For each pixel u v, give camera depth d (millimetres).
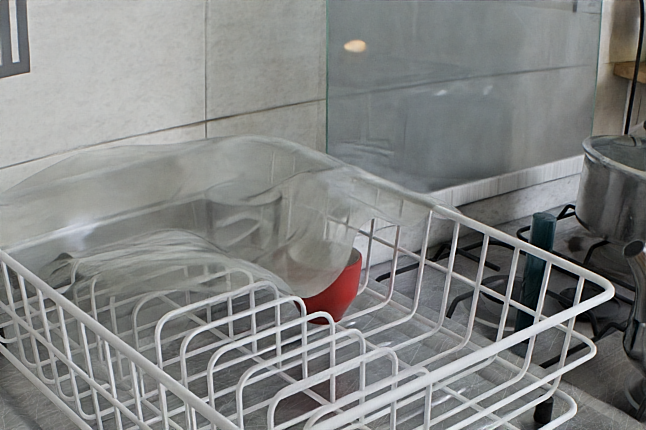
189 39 835
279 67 921
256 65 901
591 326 928
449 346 763
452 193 1046
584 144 1023
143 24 794
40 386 662
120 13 773
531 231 827
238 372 732
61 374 725
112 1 761
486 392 669
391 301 784
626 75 1303
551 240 824
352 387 717
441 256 1021
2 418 661
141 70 819
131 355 505
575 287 982
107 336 522
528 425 679
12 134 768
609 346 893
